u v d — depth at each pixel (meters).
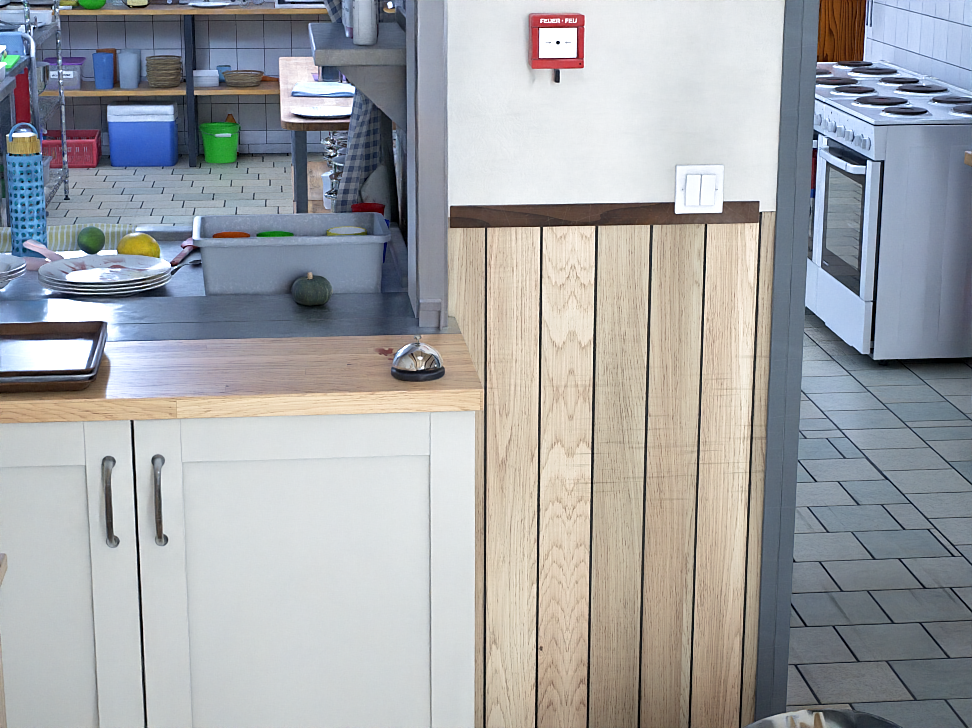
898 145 6.453
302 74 7.620
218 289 3.619
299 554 3.024
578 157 3.368
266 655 3.061
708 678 3.652
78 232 4.145
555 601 3.579
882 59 8.331
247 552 3.014
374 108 4.239
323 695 3.089
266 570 3.025
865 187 6.542
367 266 3.643
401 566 3.047
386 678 3.093
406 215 4.223
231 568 3.018
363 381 2.996
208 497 2.984
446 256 3.310
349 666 3.081
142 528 2.977
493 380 3.456
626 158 3.377
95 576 2.989
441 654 3.084
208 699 3.070
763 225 3.435
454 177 3.354
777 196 3.415
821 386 6.420
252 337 3.263
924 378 6.523
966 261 6.583
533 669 3.609
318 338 3.258
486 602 3.566
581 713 3.643
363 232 3.769
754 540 3.590
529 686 3.617
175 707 3.059
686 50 3.340
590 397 3.483
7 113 7.467
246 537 3.007
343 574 3.040
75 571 2.992
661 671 3.638
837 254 6.968
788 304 3.468
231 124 11.052
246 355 3.147
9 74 7.562
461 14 3.283
